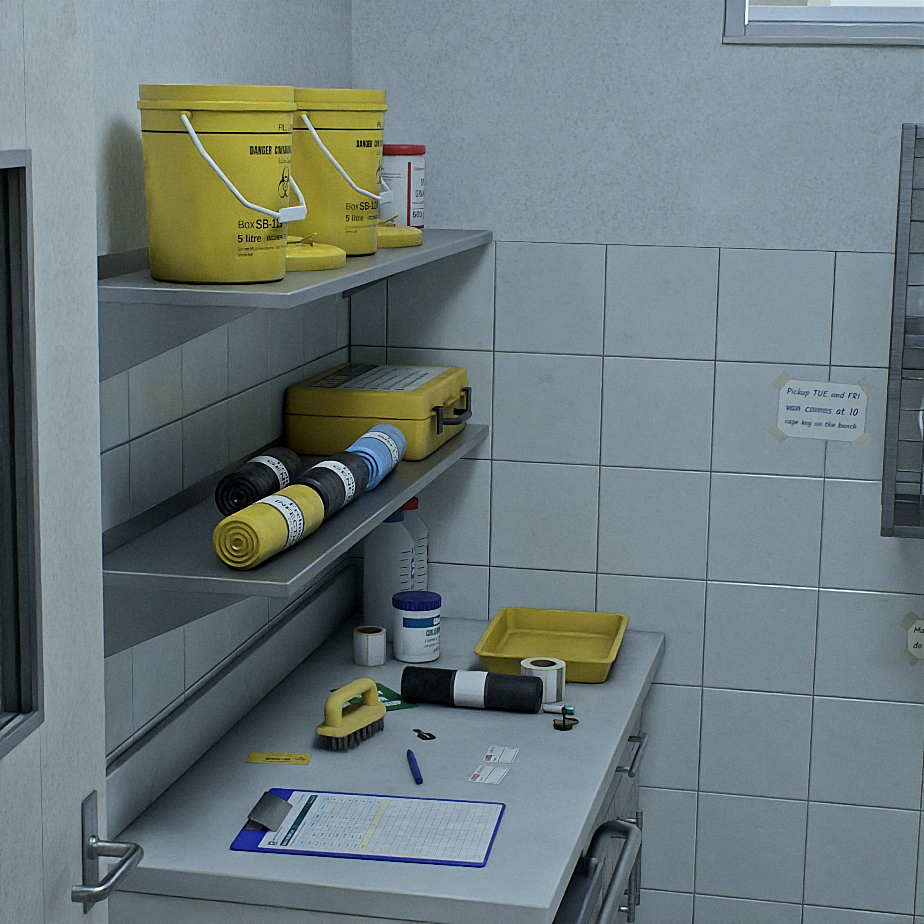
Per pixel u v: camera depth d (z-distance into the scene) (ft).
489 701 10.133
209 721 9.475
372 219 9.412
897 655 11.501
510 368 11.694
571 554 11.813
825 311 11.246
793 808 11.794
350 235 9.312
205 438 9.398
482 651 10.740
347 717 9.638
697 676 11.779
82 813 7.096
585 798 8.916
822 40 10.952
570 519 11.777
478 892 7.836
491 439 11.800
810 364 11.321
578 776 9.207
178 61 8.770
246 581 7.817
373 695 9.798
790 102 11.085
